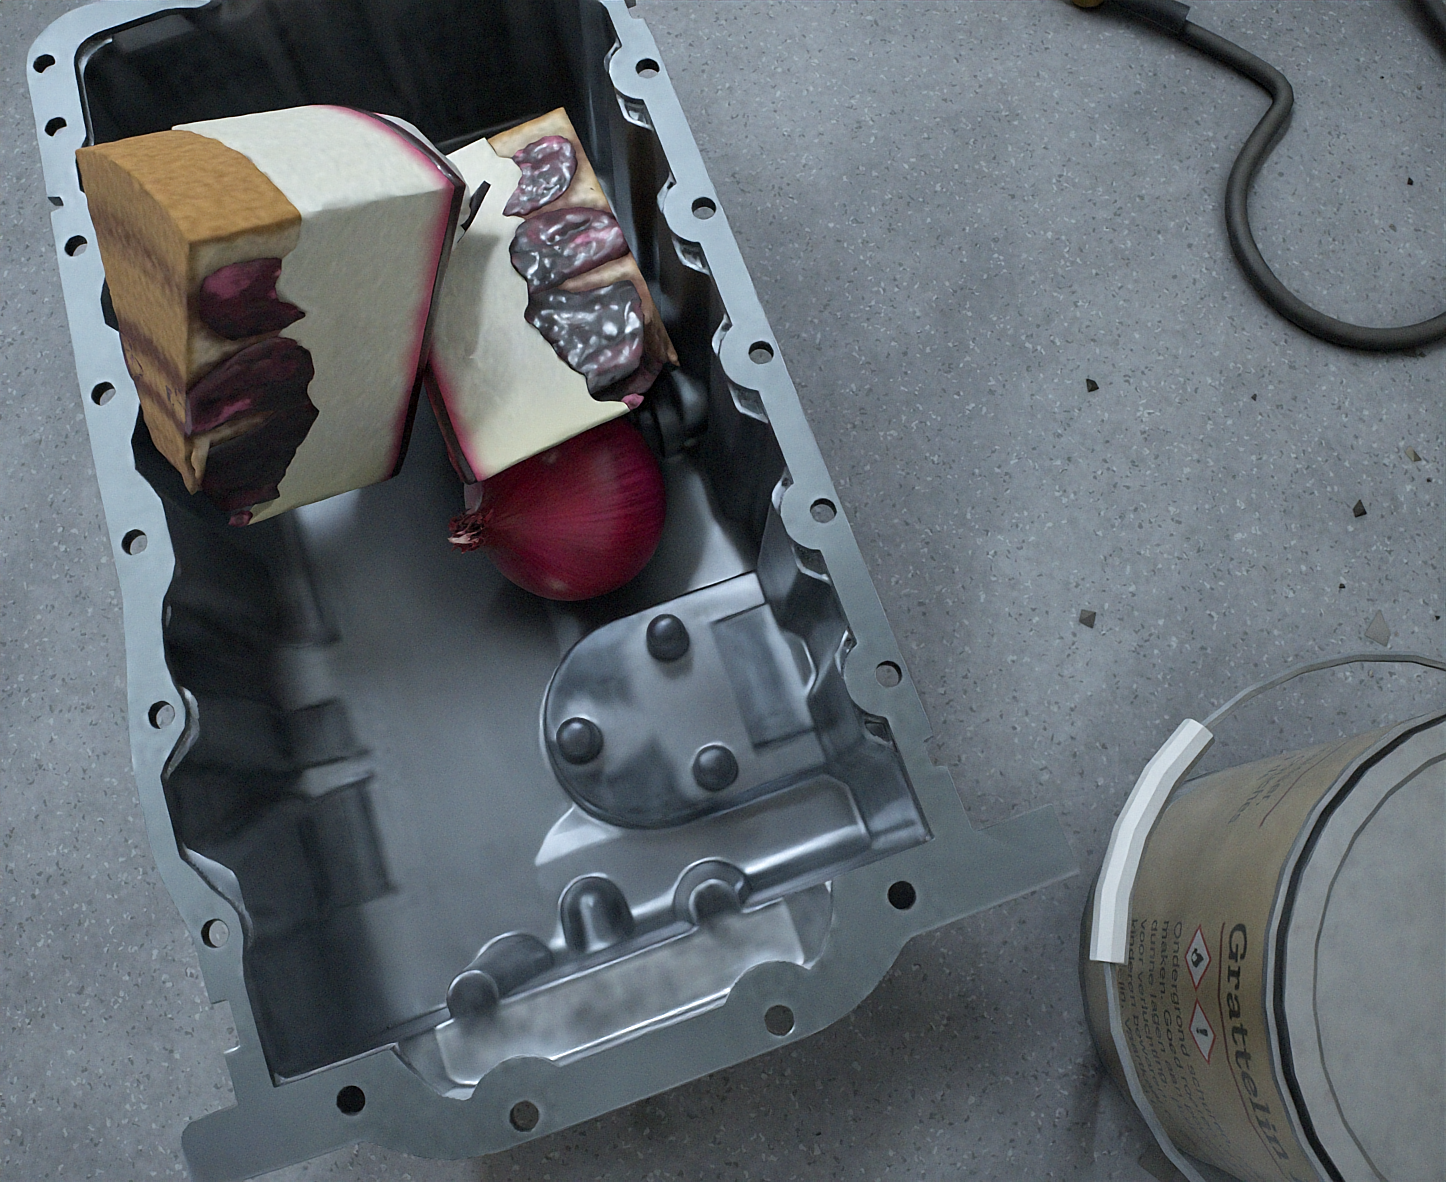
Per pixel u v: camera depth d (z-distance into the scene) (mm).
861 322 510
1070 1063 434
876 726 353
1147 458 496
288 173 315
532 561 419
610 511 410
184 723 345
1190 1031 338
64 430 493
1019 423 499
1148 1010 372
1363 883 292
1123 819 343
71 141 397
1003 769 462
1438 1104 278
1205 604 480
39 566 478
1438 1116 278
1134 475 494
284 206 306
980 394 502
